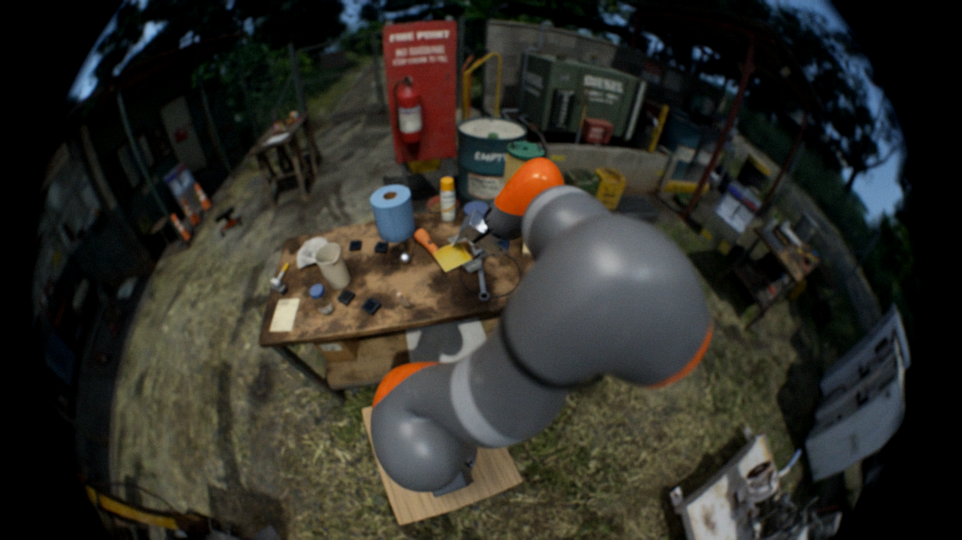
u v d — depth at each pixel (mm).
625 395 1567
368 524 1028
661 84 3136
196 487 823
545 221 351
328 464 1224
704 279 2264
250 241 2389
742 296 2135
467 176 2190
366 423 759
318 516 1000
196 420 1159
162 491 621
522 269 1094
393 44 1350
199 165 3820
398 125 1772
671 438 1341
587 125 2461
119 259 1559
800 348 1646
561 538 1013
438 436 385
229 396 1359
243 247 2328
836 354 1455
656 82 3103
